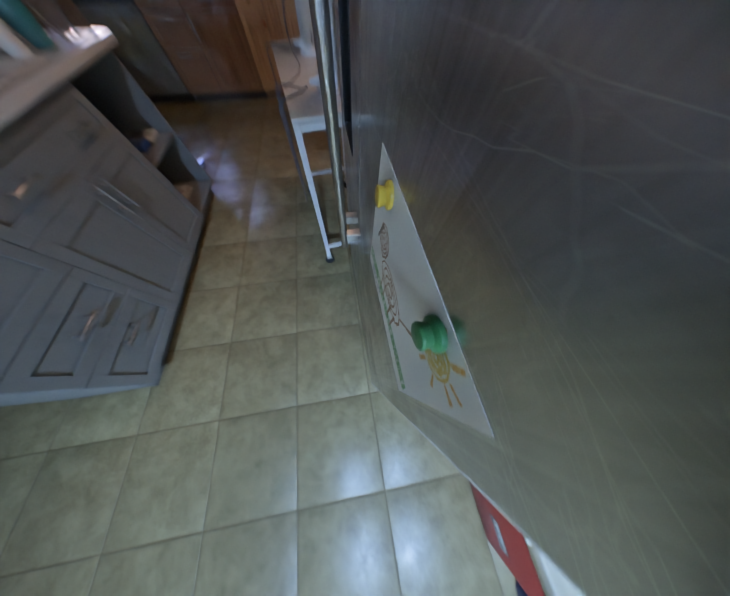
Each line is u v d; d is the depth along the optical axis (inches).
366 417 39.11
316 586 29.24
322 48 8.09
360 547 31.09
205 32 80.54
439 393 5.37
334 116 10.32
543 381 2.31
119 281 33.92
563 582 20.23
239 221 63.16
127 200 37.04
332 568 30.06
